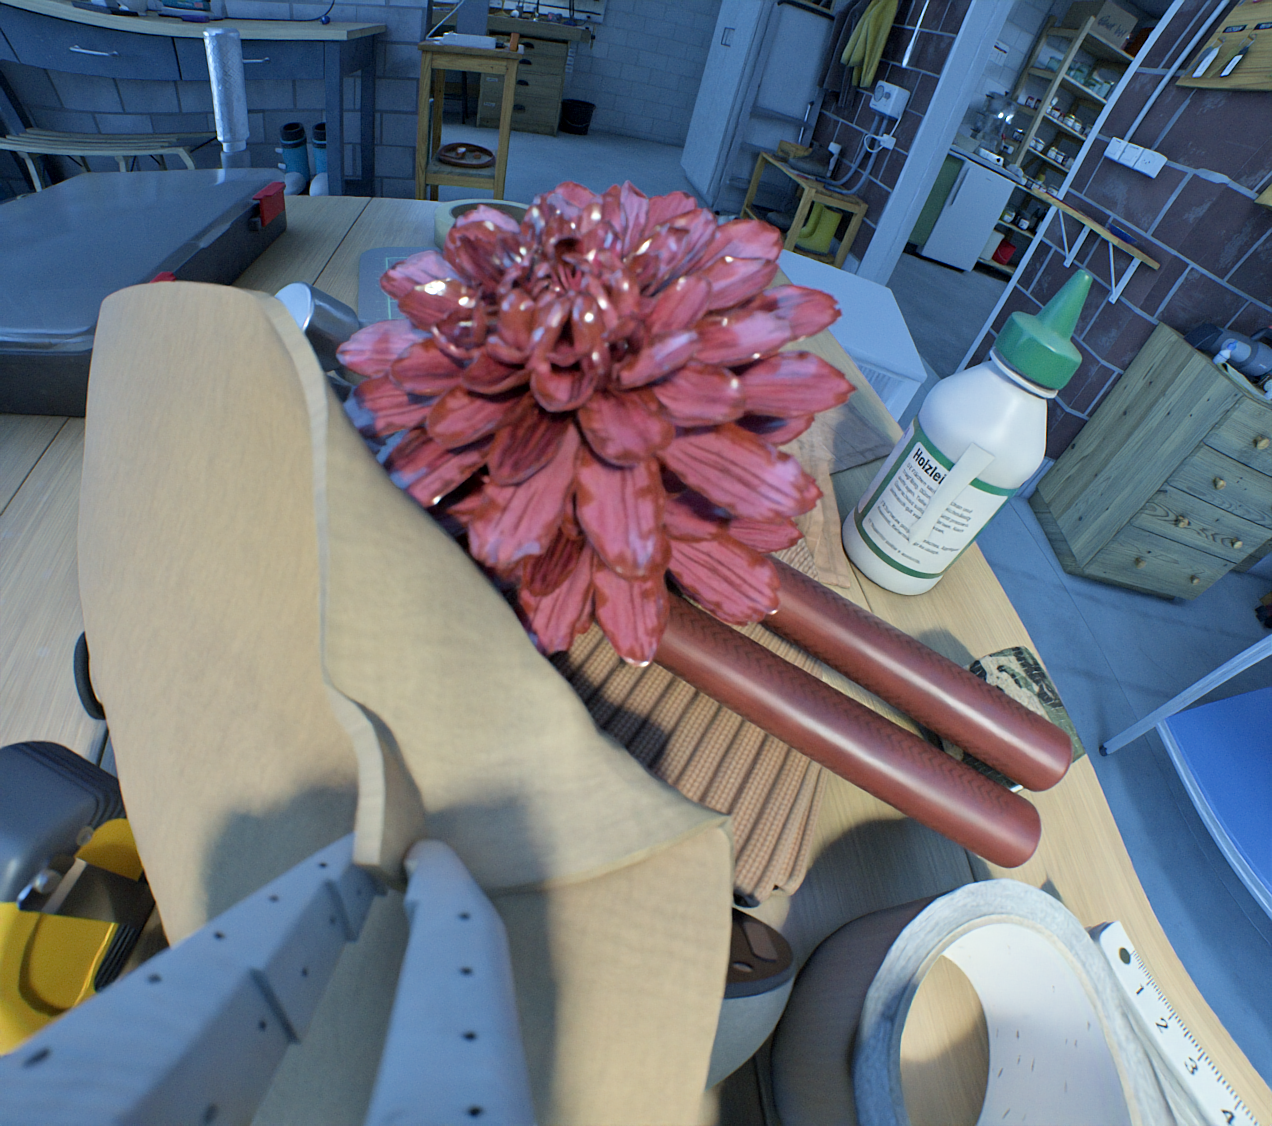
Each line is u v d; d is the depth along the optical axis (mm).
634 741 172
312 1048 74
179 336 119
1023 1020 132
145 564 116
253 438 118
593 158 3752
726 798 165
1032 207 4100
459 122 3980
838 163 2822
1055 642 1416
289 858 93
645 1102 71
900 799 152
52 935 89
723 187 3205
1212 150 1028
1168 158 1125
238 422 117
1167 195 1142
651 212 148
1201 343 1197
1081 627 1485
